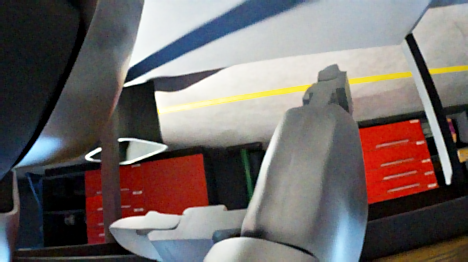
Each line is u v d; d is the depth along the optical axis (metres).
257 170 3.185
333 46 1.033
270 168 0.114
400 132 2.497
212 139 2.535
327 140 0.111
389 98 2.140
